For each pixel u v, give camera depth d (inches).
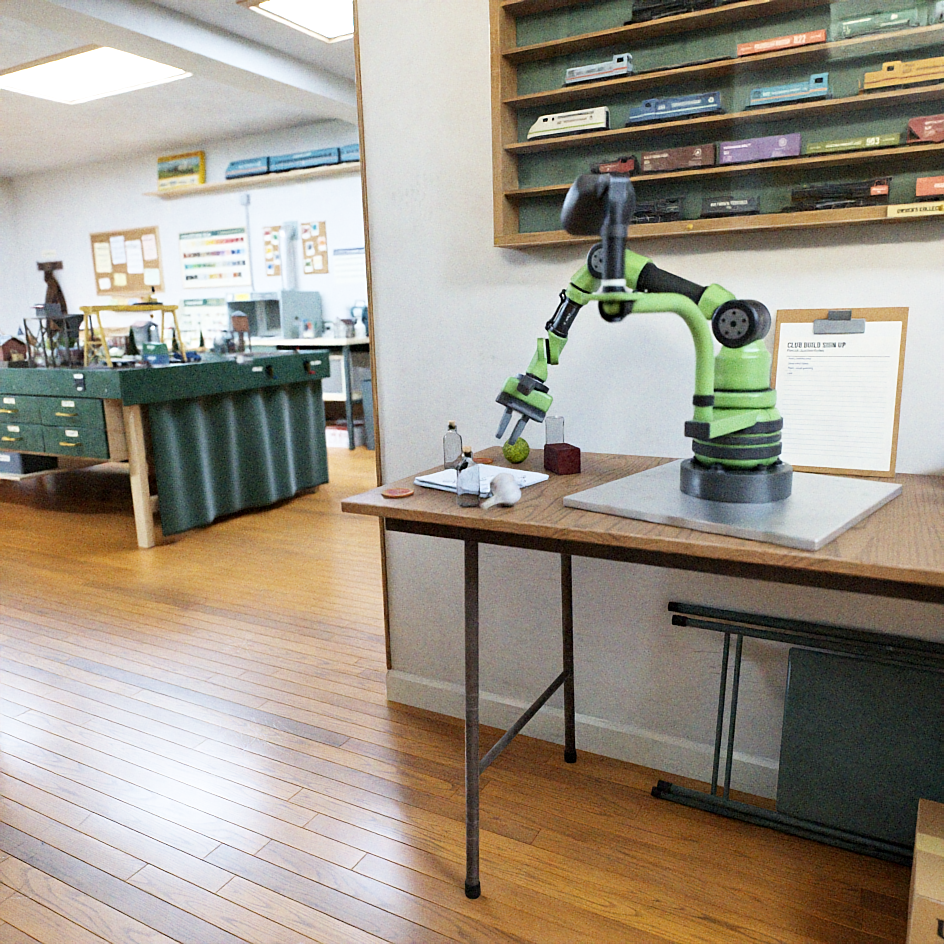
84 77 199.52
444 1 69.43
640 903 56.98
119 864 62.58
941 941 46.00
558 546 49.40
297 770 74.77
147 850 64.13
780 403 60.59
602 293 37.95
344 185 255.58
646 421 67.89
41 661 100.28
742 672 68.04
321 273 266.29
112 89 210.17
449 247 73.86
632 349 67.27
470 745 55.98
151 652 102.05
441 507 52.04
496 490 50.95
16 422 154.52
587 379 69.75
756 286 61.53
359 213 254.86
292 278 268.88
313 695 89.36
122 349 196.79
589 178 38.22
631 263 51.97
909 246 56.10
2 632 110.00
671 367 65.95
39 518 172.88
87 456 145.72
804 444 59.65
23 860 63.36
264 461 170.21
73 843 65.25
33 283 342.88
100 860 63.10
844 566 39.57
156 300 154.50
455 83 70.42
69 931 55.87
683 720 71.58
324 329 269.06
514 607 78.03
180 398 149.14
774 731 67.67
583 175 38.30
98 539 155.10
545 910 56.57
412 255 75.95
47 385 147.32
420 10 70.69
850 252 57.96
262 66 179.56
